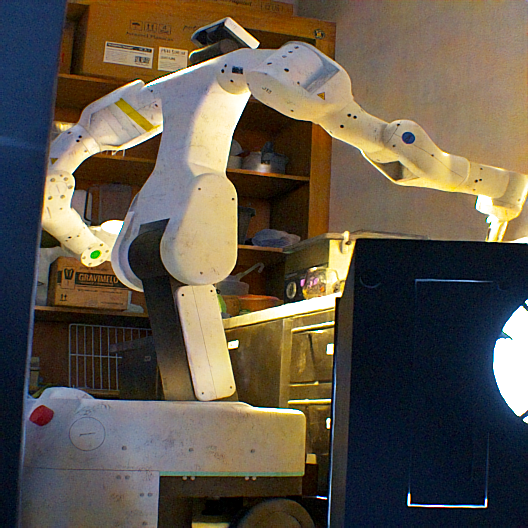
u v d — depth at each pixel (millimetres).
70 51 4738
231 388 2259
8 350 439
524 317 691
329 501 1025
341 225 4903
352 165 4873
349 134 2232
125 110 2488
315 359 2513
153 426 1898
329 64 2232
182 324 2212
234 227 2250
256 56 2243
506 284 678
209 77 2293
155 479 1884
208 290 2257
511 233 3666
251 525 2010
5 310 441
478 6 4024
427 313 678
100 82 4767
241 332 2969
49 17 469
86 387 4602
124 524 1833
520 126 3687
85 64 4698
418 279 683
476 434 662
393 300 680
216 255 2213
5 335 440
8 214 449
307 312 2712
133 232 2326
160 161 2334
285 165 5239
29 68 462
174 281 2220
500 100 3820
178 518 2059
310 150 5064
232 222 2248
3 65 458
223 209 2239
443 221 4089
